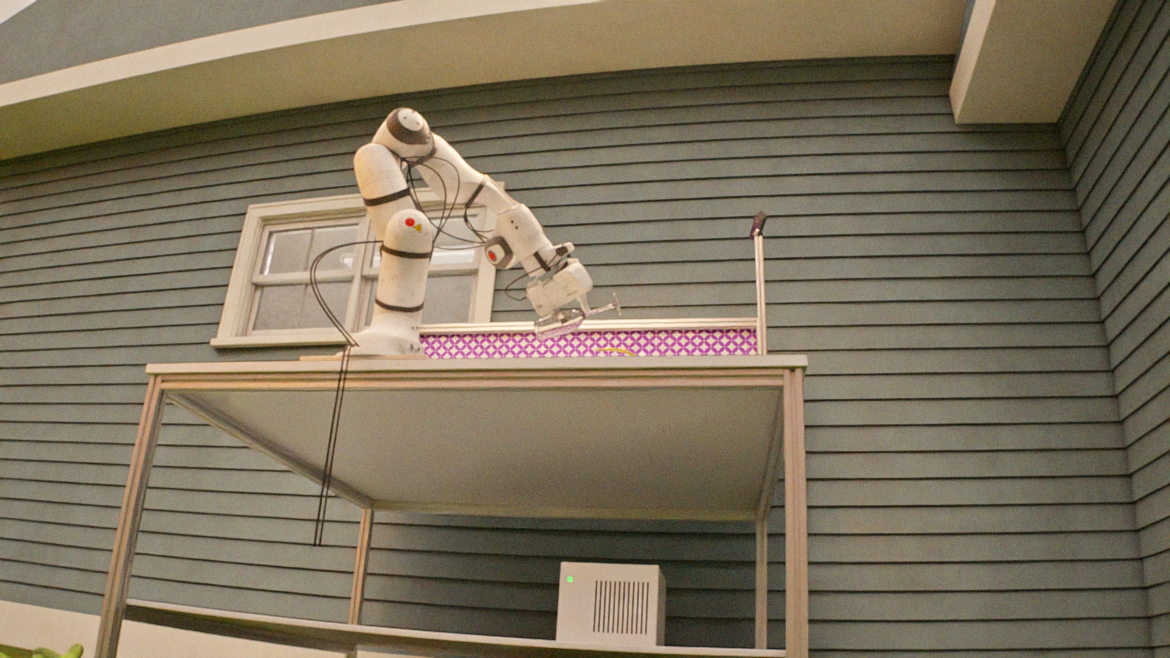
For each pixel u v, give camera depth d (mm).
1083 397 2783
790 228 3296
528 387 1574
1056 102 3085
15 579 3532
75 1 4412
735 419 1772
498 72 3870
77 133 4452
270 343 3619
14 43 4421
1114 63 2624
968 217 3140
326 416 1975
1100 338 2837
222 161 4183
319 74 3940
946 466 2815
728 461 2091
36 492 3687
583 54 3711
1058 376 2832
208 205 4090
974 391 2885
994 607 2603
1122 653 2445
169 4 4133
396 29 3623
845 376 3028
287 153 4085
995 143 3226
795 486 1405
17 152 4644
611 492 2505
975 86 3073
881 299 3095
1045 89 3025
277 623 1543
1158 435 2437
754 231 2427
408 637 1513
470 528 3144
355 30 3667
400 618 3067
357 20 3691
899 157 3307
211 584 3302
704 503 2567
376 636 1639
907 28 3330
